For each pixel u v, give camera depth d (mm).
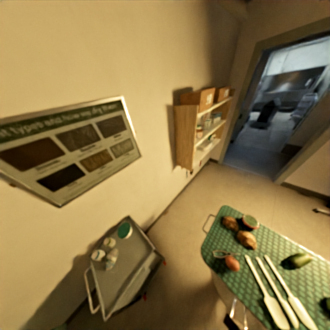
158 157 1014
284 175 1651
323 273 553
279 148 2554
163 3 534
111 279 658
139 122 704
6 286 513
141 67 577
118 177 755
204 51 905
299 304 491
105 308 570
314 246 1127
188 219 1572
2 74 303
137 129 714
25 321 660
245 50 1273
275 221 1368
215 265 644
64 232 621
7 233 442
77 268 806
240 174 2103
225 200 1715
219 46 1040
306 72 3937
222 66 1243
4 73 305
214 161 2511
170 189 1536
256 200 1630
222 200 1724
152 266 896
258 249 669
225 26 985
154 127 822
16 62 312
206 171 2337
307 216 1353
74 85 417
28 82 339
